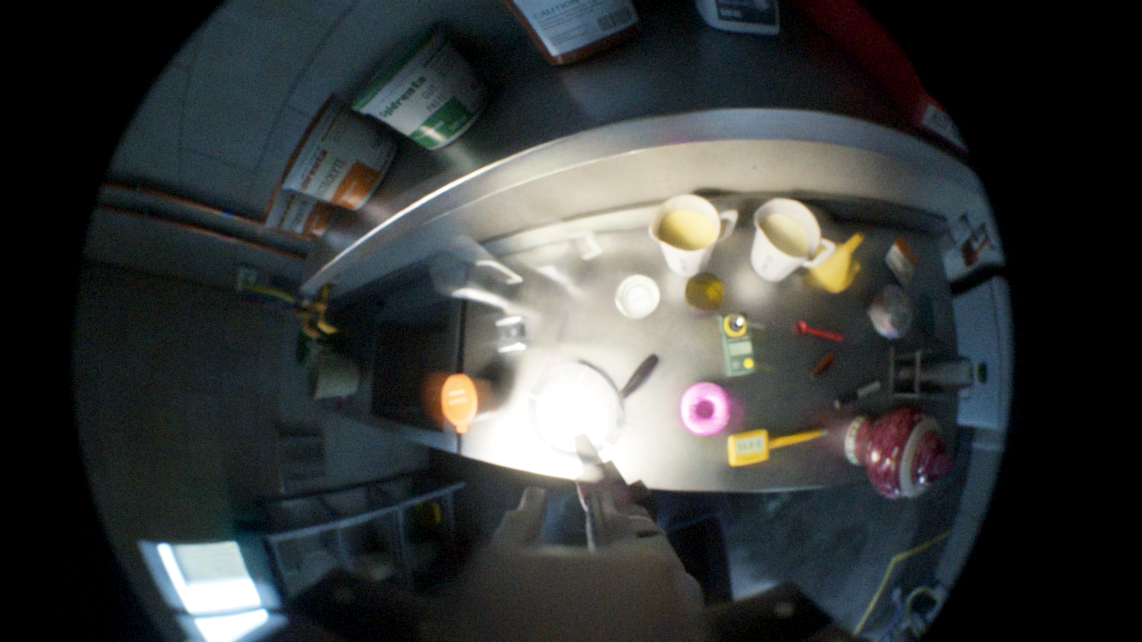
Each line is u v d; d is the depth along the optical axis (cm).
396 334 121.9
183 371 60.5
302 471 115.1
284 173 16.7
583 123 13.7
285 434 114.1
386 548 147.6
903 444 16.3
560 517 155.4
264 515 81.8
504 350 75.5
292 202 25.8
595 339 64.1
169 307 51.2
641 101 12.0
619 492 24.3
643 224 59.2
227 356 85.6
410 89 13.4
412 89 13.5
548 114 15.1
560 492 157.4
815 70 5.6
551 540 156.1
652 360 54.8
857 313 34.7
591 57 14.0
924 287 21.6
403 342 125.4
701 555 72.3
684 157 37.9
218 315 80.0
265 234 52.5
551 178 48.2
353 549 138.3
